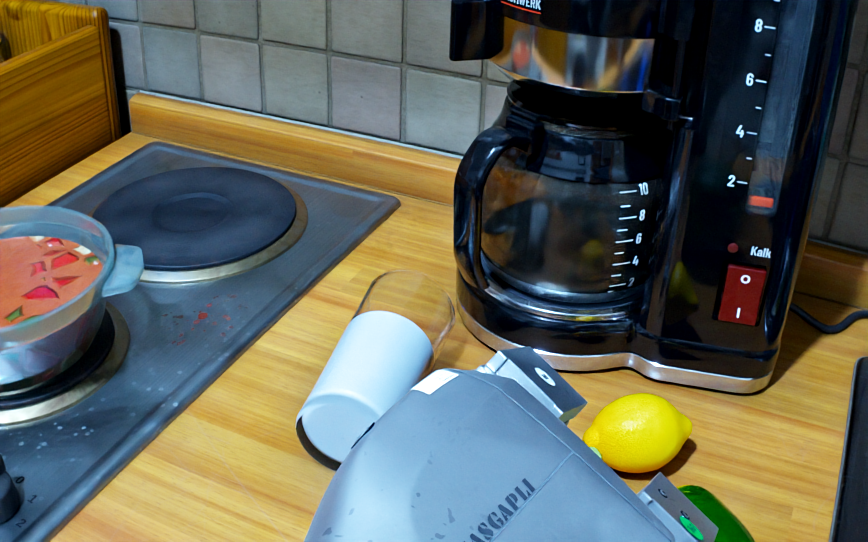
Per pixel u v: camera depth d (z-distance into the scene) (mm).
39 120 856
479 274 609
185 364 636
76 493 522
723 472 567
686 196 566
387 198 846
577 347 634
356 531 190
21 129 837
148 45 933
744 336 605
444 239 799
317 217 817
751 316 590
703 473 567
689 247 582
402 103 845
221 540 508
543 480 217
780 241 565
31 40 942
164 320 679
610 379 645
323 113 884
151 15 912
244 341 658
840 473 564
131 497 531
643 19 521
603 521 216
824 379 649
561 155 590
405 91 838
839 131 690
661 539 220
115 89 947
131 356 640
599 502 219
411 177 853
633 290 640
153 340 657
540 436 227
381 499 197
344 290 728
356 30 826
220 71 910
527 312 635
